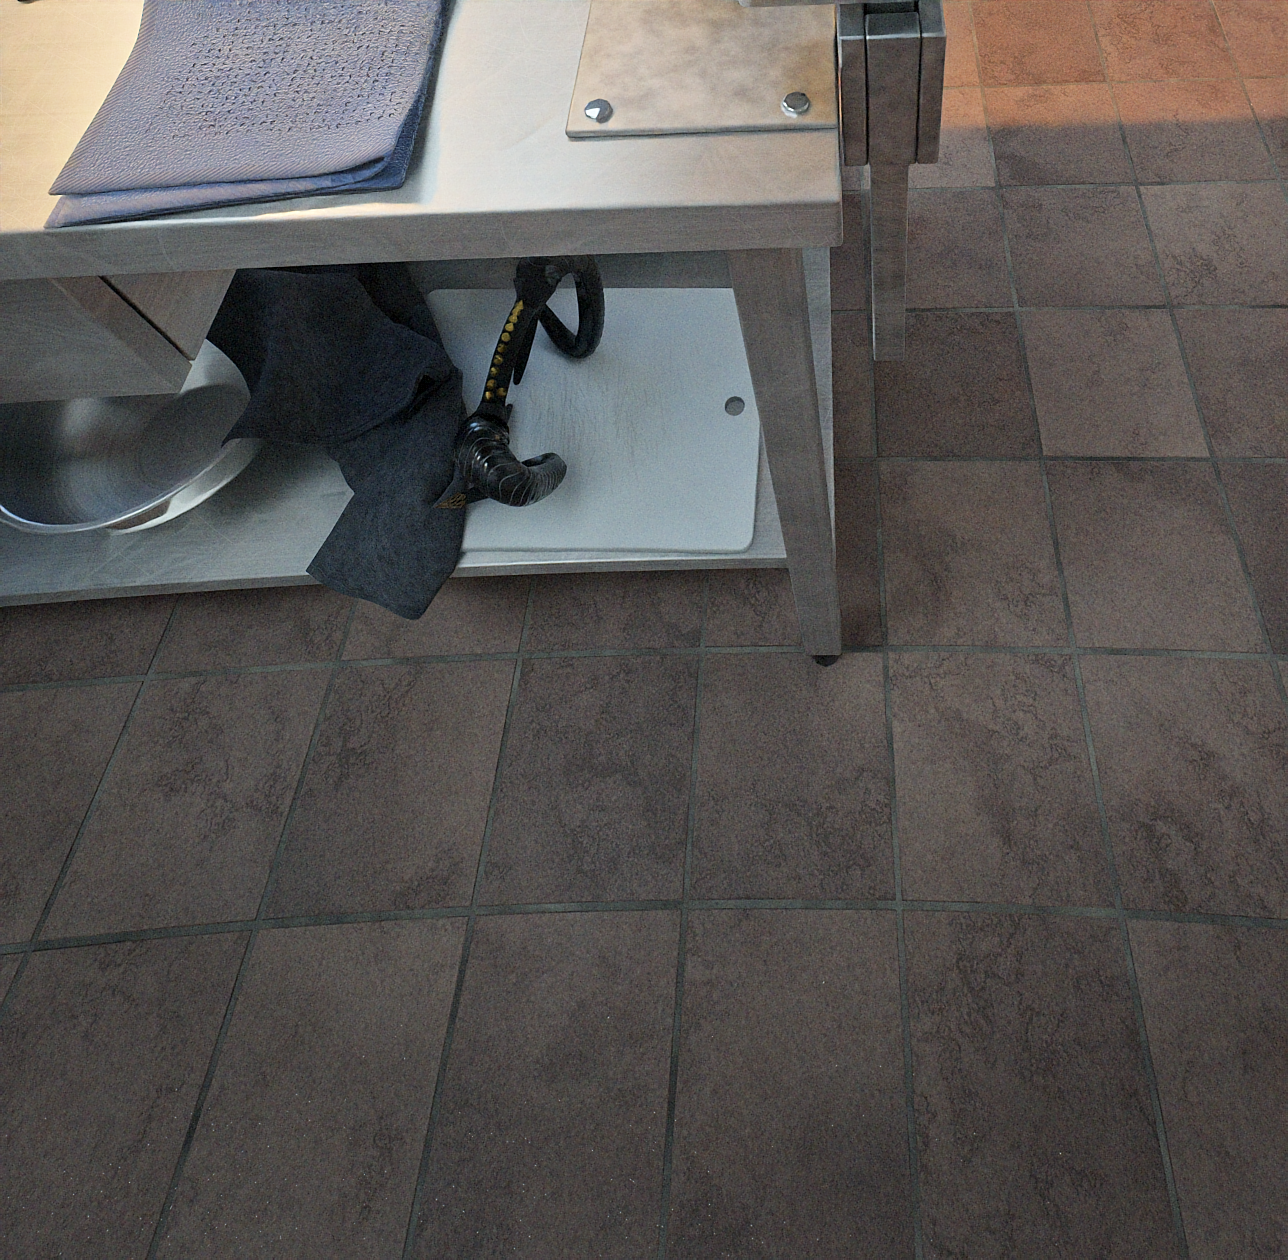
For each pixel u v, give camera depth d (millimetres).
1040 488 1258
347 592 1029
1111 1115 936
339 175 478
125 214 473
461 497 1016
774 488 788
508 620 1202
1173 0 1789
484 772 1112
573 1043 982
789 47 519
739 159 480
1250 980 983
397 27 537
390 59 523
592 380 1135
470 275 1249
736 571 1218
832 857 1047
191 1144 971
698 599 1201
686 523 1029
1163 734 1096
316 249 492
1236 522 1224
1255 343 1366
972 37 1762
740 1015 984
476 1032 992
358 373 1147
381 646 1196
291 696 1172
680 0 547
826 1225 909
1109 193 1533
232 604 1239
